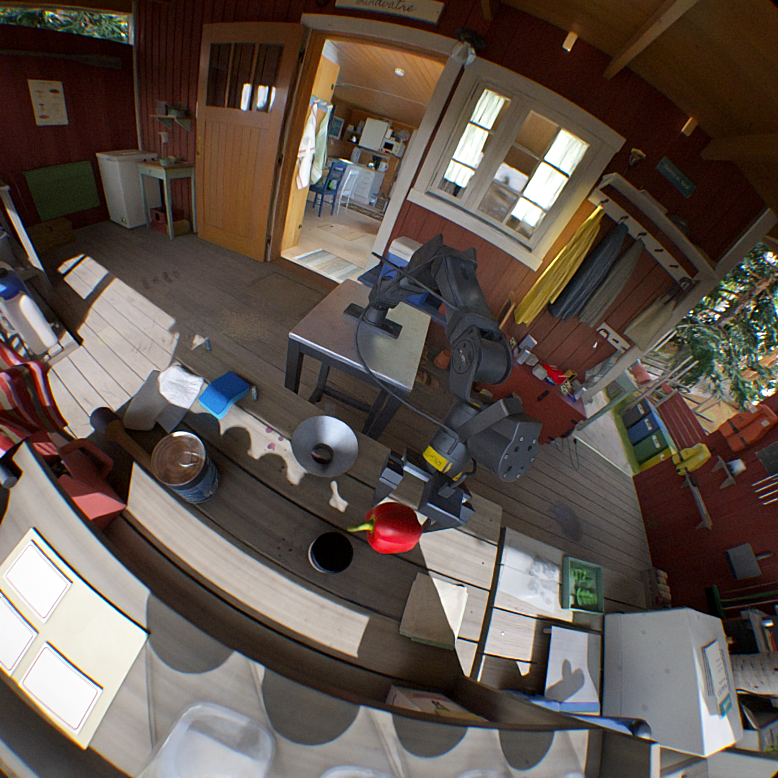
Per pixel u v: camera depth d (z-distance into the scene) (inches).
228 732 2.74
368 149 191.06
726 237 29.89
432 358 84.25
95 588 3.46
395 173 199.02
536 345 74.46
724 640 8.71
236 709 3.17
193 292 65.77
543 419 70.81
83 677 2.10
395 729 3.76
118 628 3.17
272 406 21.27
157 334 52.19
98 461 12.36
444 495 9.86
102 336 44.80
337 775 2.68
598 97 27.61
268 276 82.91
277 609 12.10
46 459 8.65
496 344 11.78
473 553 18.75
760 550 28.16
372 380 27.17
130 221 72.80
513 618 15.61
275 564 13.88
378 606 14.16
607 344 62.77
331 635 12.07
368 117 169.10
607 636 14.89
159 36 33.40
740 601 26.56
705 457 55.85
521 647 14.00
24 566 2.66
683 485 61.02
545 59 26.69
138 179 64.70
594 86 26.30
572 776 2.82
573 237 46.18
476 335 11.42
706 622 9.77
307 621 12.22
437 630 13.63
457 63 32.83
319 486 18.51
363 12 28.60
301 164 70.81
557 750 3.50
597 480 77.10
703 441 60.47
